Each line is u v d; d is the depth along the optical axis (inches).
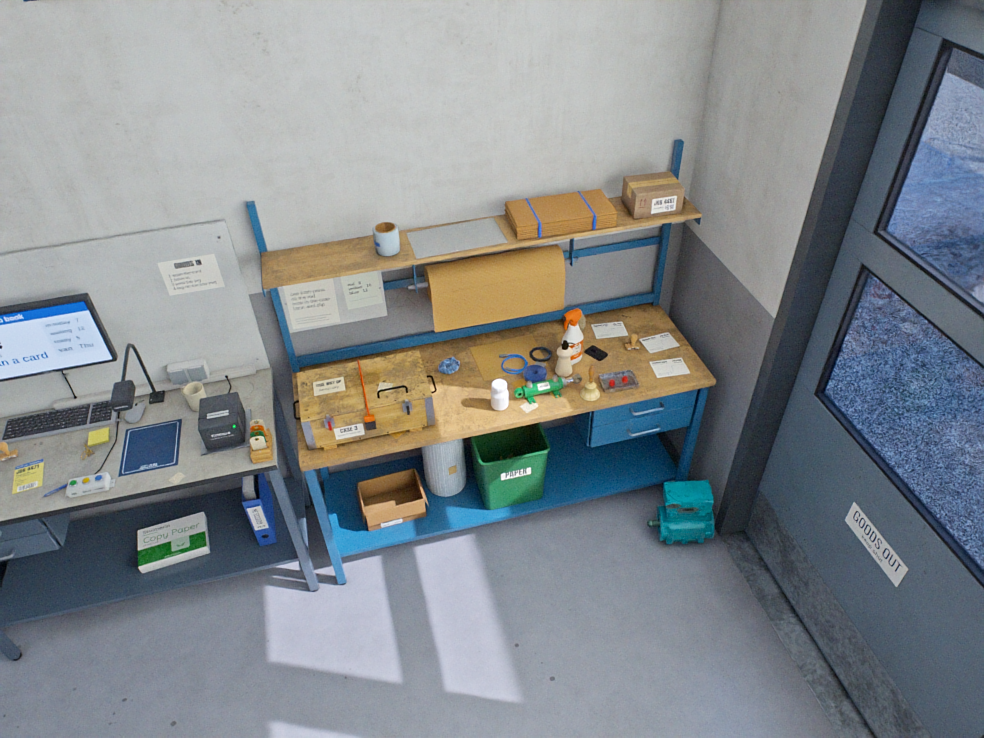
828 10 82.48
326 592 130.95
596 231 109.91
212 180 101.07
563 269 115.29
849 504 104.55
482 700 115.29
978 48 70.32
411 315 125.02
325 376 112.33
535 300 117.80
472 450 134.52
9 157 92.25
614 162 115.66
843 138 84.84
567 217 108.16
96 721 114.25
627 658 119.82
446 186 110.91
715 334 123.81
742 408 119.59
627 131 112.67
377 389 109.72
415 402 108.71
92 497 102.60
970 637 86.07
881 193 86.90
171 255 105.36
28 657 122.76
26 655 123.05
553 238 108.74
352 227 111.34
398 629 125.05
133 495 103.10
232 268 109.23
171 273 107.17
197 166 99.28
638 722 111.90
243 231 107.18
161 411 115.66
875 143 86.51
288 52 92.86
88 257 102.30
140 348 114.06
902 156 82.87
